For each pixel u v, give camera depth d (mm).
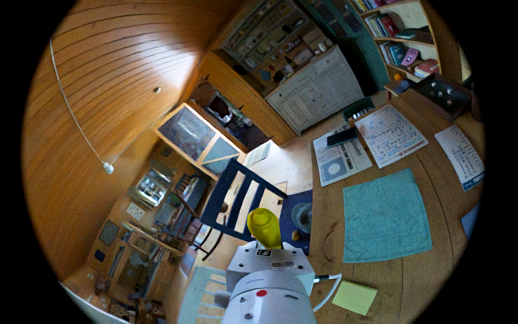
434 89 160
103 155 1078
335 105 1557
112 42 378
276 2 980
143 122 1783
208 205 586
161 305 1264
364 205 275
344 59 1102
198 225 1788
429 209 113
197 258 1866
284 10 1044
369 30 650
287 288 68
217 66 1631
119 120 1096
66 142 390
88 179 878
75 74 248
